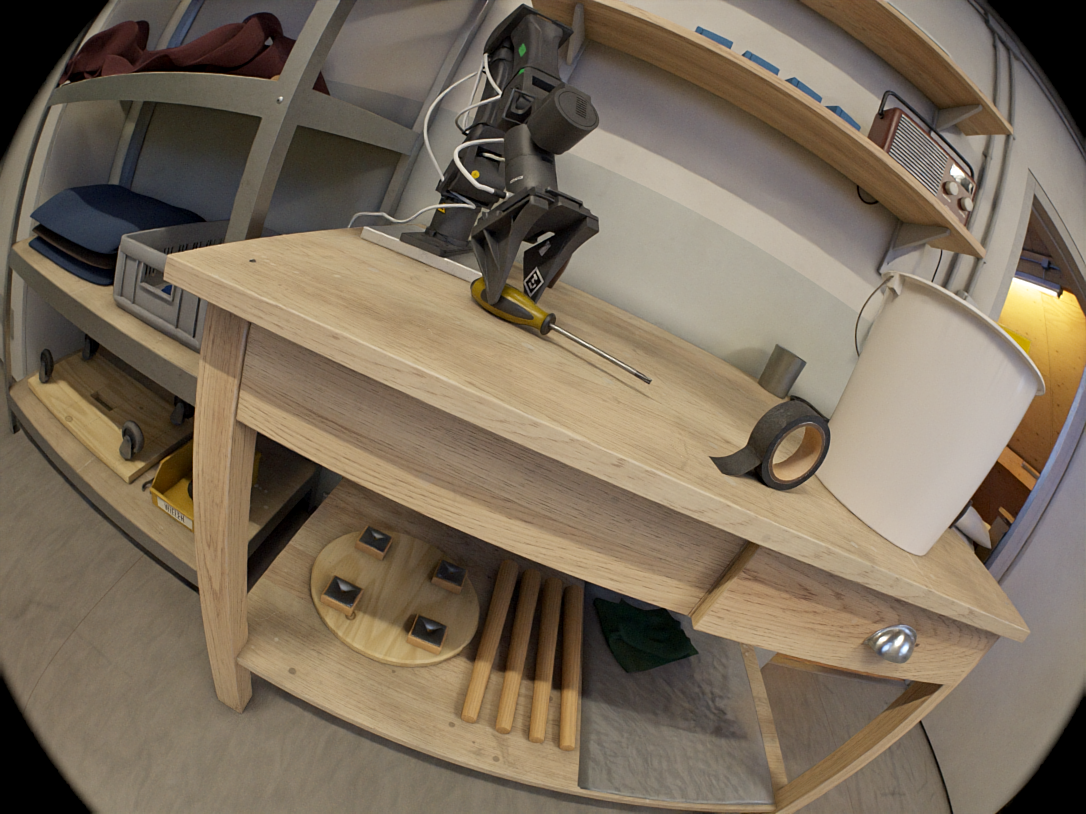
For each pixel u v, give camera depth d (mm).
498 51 609
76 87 377
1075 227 688
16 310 738
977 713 1008
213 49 517
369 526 944
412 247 619
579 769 675
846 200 852
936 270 827
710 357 958
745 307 969
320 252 486
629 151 874
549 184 486
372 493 1101
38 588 519
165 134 880
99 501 723
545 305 695
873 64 706
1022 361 326
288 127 463
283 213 966
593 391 443
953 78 536
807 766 1017
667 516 412
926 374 402
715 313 980
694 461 397
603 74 814
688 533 417
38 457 756
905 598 379
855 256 895
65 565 625
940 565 461
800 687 1345
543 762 667
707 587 439
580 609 1001
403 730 627
